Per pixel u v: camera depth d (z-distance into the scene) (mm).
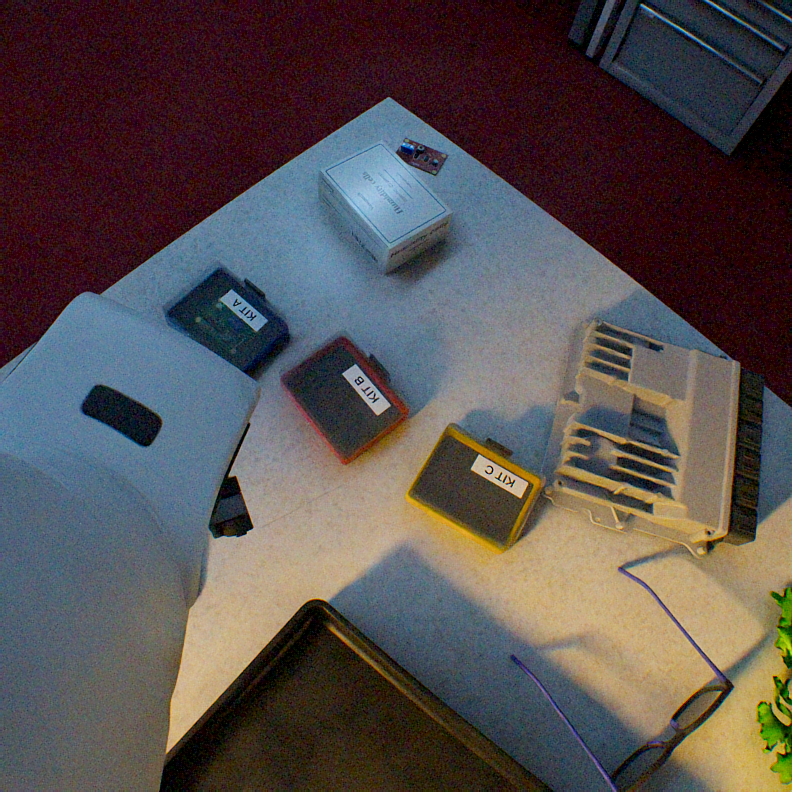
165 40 1974
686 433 582
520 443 602
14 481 78
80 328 166
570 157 1877
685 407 601
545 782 441
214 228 695
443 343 651
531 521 561
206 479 159
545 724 466
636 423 610
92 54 1907
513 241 732
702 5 1722
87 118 1753
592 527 563
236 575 507
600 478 555
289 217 715
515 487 543
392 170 703
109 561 84
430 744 449
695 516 536
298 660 474
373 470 572
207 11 2078
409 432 596
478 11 2241
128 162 1679
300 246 695
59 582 63
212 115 1807
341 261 691
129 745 58
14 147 1667
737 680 494
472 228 736
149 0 2088
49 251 1499
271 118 1823
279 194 731
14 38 1920
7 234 1511
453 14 2211
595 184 1829
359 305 664
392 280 685
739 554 559
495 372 640
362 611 503
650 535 563
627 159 1906
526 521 561
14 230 1519
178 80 1874
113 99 1805
